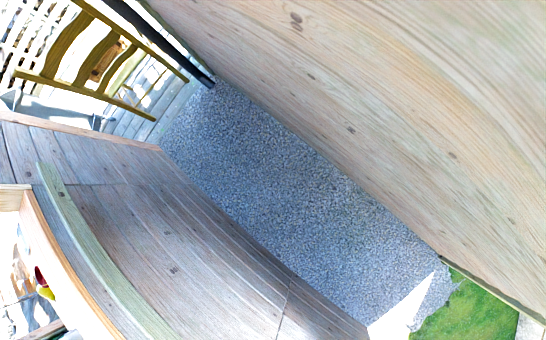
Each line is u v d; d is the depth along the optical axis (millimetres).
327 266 1337
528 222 207
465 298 1159
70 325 603
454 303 1171
